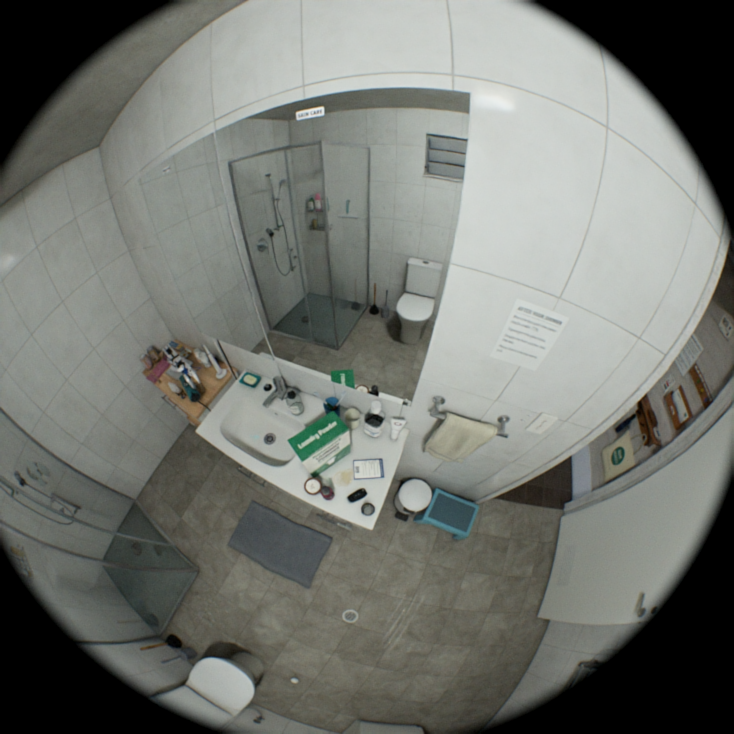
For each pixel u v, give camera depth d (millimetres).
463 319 535
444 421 707
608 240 237
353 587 1044
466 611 814
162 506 1313
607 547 494
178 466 1593
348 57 196
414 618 844
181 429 1820
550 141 188
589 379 446
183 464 1614
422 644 678
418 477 1400
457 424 696
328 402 1022
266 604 915
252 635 709
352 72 224
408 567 1125
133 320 1195
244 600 911
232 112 330
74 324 759
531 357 507
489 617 730
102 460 1012
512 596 802
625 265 238
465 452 781
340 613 904
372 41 156
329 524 1368
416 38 130
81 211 558
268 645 666
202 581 951
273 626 793
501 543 1132
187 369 1122
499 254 392
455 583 991
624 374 366
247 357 1167
